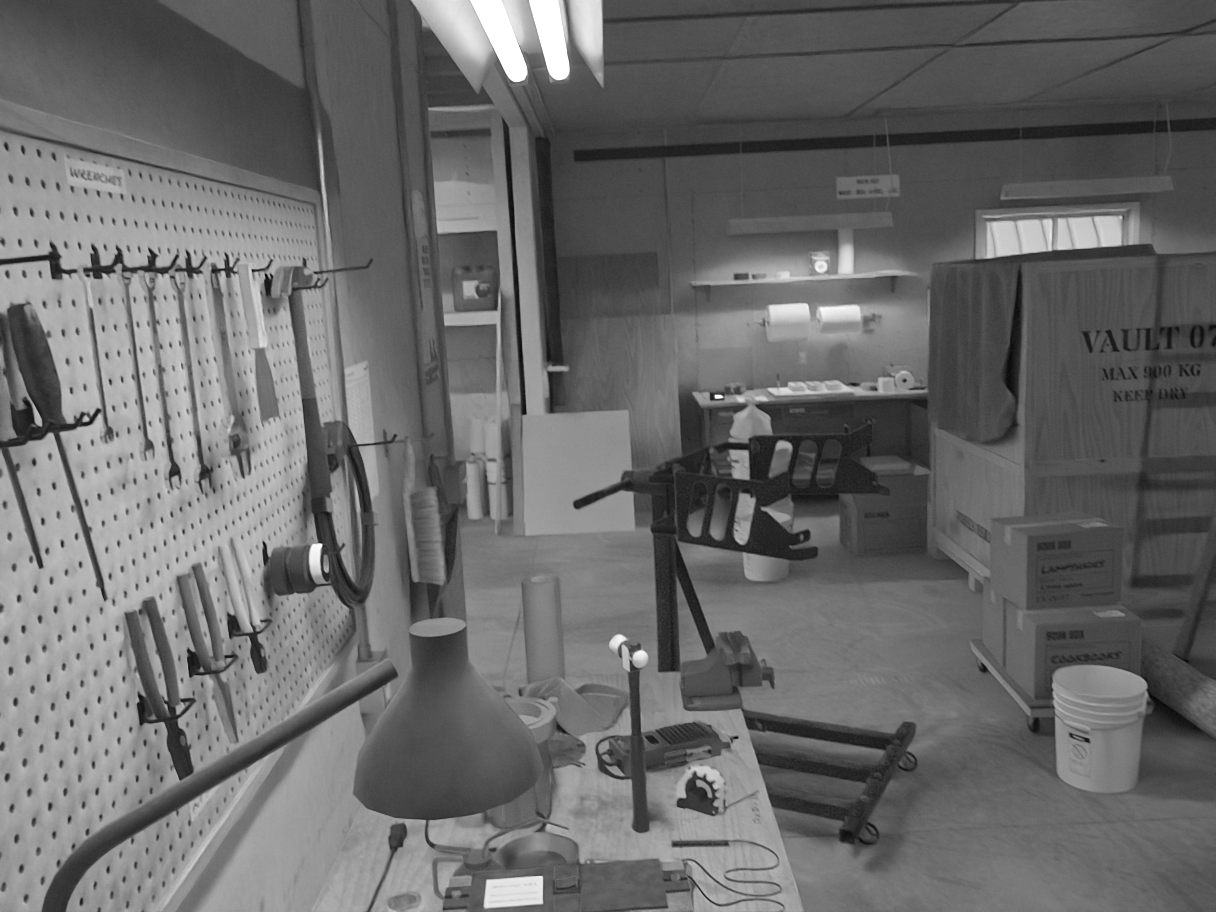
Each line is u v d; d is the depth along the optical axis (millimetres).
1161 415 5127
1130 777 3704
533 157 8189
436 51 5805
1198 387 5104
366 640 2022
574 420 8087
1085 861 3292
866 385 8258
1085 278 5015
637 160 8463
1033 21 5240
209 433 1273
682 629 5608
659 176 8485
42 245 916
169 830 1109
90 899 942
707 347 8716
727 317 8675
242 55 1537
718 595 6160
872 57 5956
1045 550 4225
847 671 4918
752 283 8630
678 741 2087
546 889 1333
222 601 1288
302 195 1696
